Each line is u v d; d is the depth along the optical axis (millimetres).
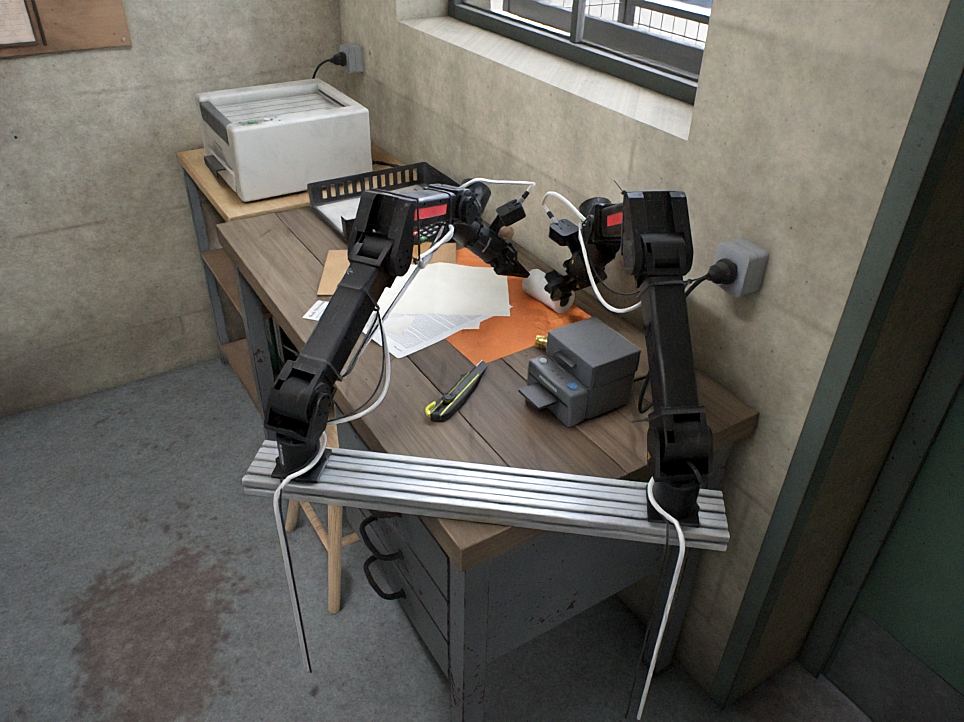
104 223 2262
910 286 1089
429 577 1255
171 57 2133
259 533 2028
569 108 1507
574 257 1417
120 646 1736
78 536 2001
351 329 1095
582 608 1461
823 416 1185
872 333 1093
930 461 1330
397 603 1856
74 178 2156
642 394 1245
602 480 1101
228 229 1827
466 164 1923
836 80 1009
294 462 1068
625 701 1660
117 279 2367
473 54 1748
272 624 1796
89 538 1997
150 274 2415
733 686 1597
